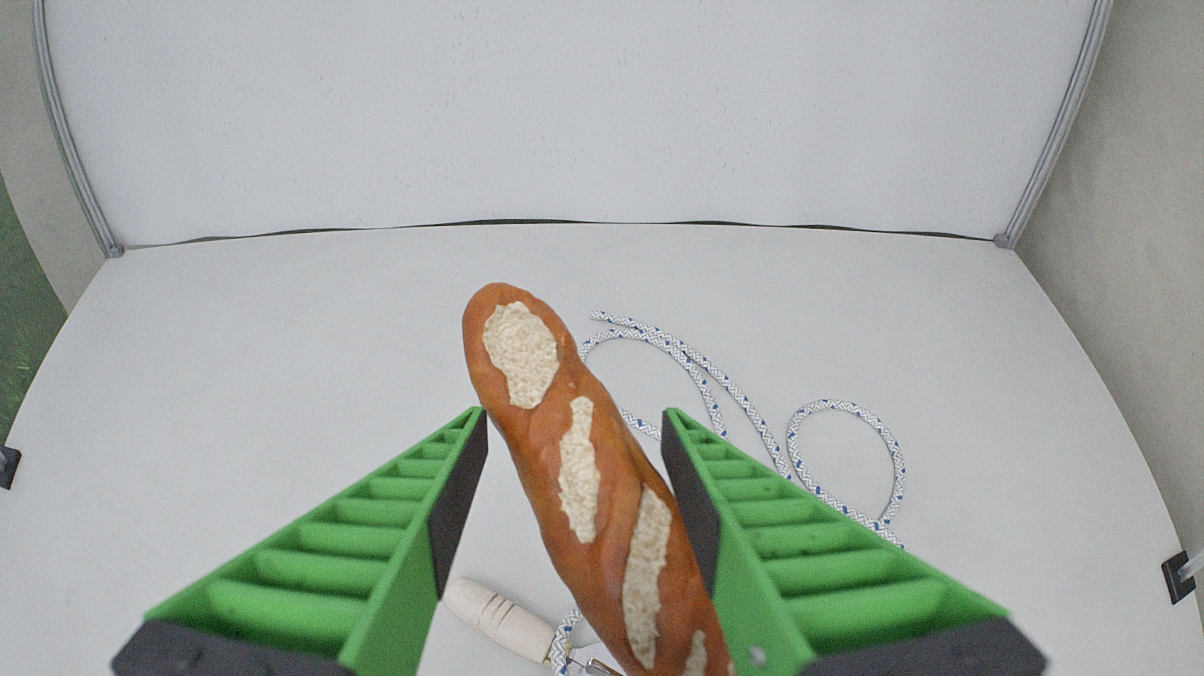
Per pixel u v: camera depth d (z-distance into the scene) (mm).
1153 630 371
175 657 51
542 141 701
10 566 335
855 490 514
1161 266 568
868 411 568
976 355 649
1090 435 562
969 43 596
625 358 618
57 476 437
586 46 608
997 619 67
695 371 596
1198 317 498
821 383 606
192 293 659
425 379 584
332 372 582
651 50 613
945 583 79
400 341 619
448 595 397
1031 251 875
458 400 568
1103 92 631
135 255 716
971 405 591
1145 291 606
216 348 594
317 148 667
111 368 556
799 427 564
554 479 159
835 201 791
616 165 725
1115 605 403
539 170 733
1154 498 490
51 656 291
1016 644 60
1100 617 398
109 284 667
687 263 736
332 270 699
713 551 109
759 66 635
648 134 695
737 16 588
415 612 90
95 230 666
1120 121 608
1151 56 500
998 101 661
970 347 658
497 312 189
